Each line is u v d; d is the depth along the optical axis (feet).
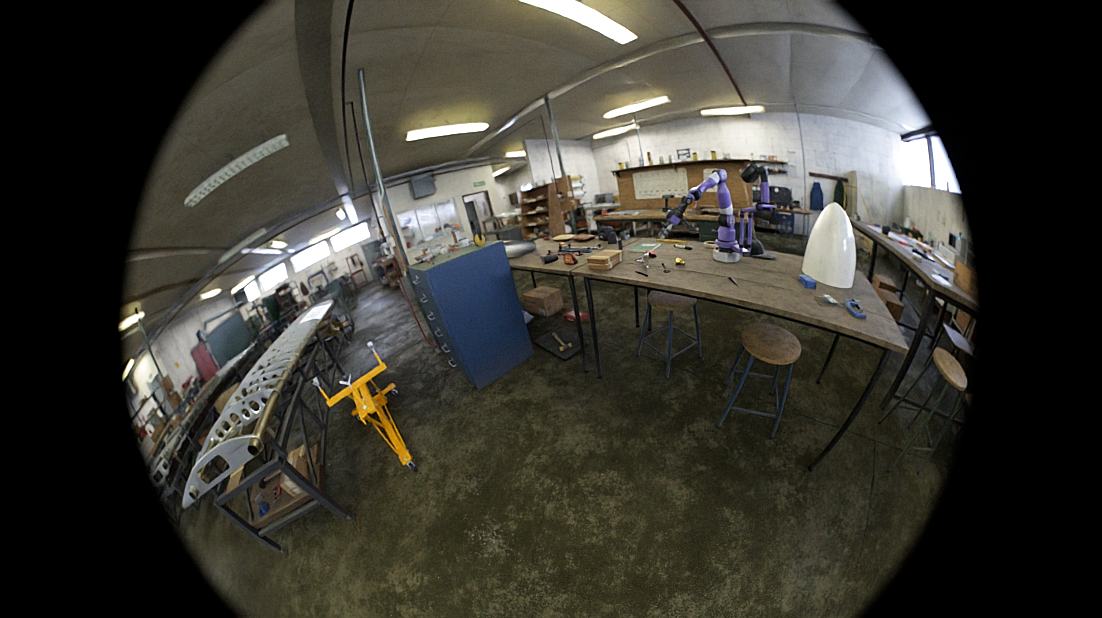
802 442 2.553
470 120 11.415
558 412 4.917
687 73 7.460
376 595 1.653
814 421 2.717
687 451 3.411
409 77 5.290
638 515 2.738
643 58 6.591
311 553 1.922
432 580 2.101
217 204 3.409
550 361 6.541
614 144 22.642
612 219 9.892
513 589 2.041
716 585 1.455
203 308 10.474
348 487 3.566
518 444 4.370
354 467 4.078
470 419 5.166
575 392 5.333
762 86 6.497
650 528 2.512
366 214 28.656
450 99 8.246
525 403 5.336
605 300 9.146
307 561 1.721
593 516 2.895
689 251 4.227
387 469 4.059
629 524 2.654
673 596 1.554
